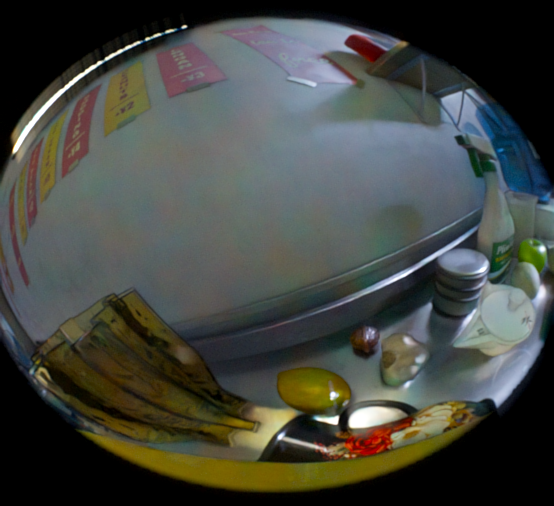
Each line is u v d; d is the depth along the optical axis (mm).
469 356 75
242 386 170
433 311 174
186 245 195
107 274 194
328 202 195
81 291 196
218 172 173
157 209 178
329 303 221
